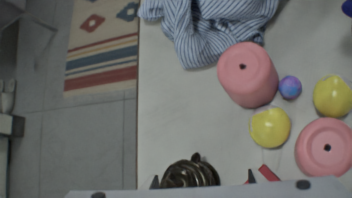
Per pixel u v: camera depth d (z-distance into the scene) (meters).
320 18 0.449
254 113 0.416
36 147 1.676
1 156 1.657
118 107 1.481
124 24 1.572
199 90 0.513
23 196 1.653
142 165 0.529
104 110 1.514
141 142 0.539
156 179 0.189
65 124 1.610
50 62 1.769
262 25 0.457
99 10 1.677
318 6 0.454
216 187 0.116
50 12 1.881
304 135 0.343
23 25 1.992
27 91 1.811
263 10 0.444
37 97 1.756
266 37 0.482
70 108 1.617
